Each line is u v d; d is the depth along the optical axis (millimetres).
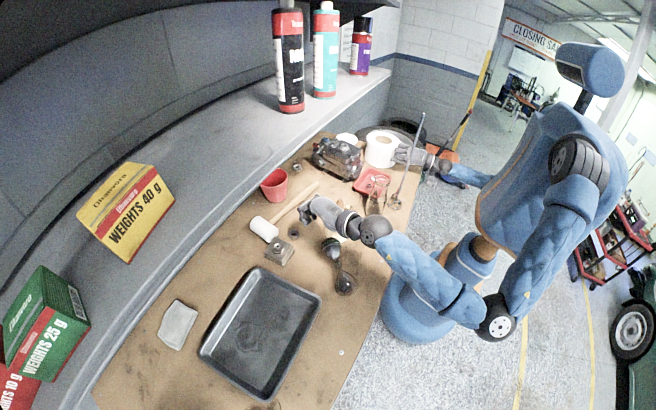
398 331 1116
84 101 198
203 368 383
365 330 482
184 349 406
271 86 530
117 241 148
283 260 581
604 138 201
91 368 88
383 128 1510
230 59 471
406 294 1087
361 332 478
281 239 618
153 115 352
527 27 3382
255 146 310
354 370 1050
